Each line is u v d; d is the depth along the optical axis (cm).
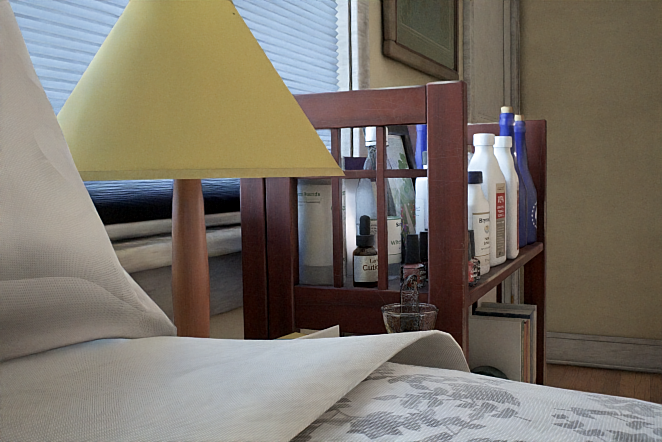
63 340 24.2
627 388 269.5
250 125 52.5
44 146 22.3
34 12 69.8
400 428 15.3
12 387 19.6
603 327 298.5
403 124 77.7
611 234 294.6
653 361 289.4
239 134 51.5
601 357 298.2
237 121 52.1
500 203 101.9
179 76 52.5
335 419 16.1
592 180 296.4
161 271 82.9
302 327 84.8
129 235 82.1
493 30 267.6
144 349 25.3
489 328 121.9
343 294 82.1
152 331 28.5
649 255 288.9
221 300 94.7
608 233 295.1
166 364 22.3
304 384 17.5
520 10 304.2
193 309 61.4
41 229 21.3
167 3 56.0
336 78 138.0
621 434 15.5
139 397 17.8
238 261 98.5
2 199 19.7
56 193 22.2
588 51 293.6
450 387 18.2
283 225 84.7
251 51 57.6
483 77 252.2
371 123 79.2
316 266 86.2
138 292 28.2
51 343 23.9
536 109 304.2
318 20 130.1
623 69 288.2
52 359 23.4
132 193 83.7
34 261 21.2
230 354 23.3
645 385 272.7
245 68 55.6
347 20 137.3
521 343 120.4
